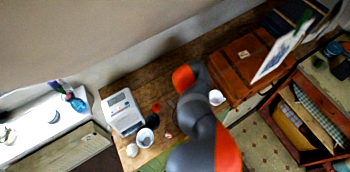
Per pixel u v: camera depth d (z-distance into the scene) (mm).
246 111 1892
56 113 1001
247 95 1045
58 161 1392
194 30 1344
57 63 387
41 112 1040
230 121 1775
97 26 255
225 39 1400
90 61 713
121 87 1228
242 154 1792
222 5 1312
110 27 302
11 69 251
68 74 795
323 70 1210
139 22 395
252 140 1852
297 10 1303
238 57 1123
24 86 479
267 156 1775
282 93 1573
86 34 268
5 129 917
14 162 1308
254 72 1067
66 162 1475
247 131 1898
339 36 1344
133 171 984
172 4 381
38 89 1033
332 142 1366
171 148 1185
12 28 138
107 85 1240
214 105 1097
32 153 1347
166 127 1086
